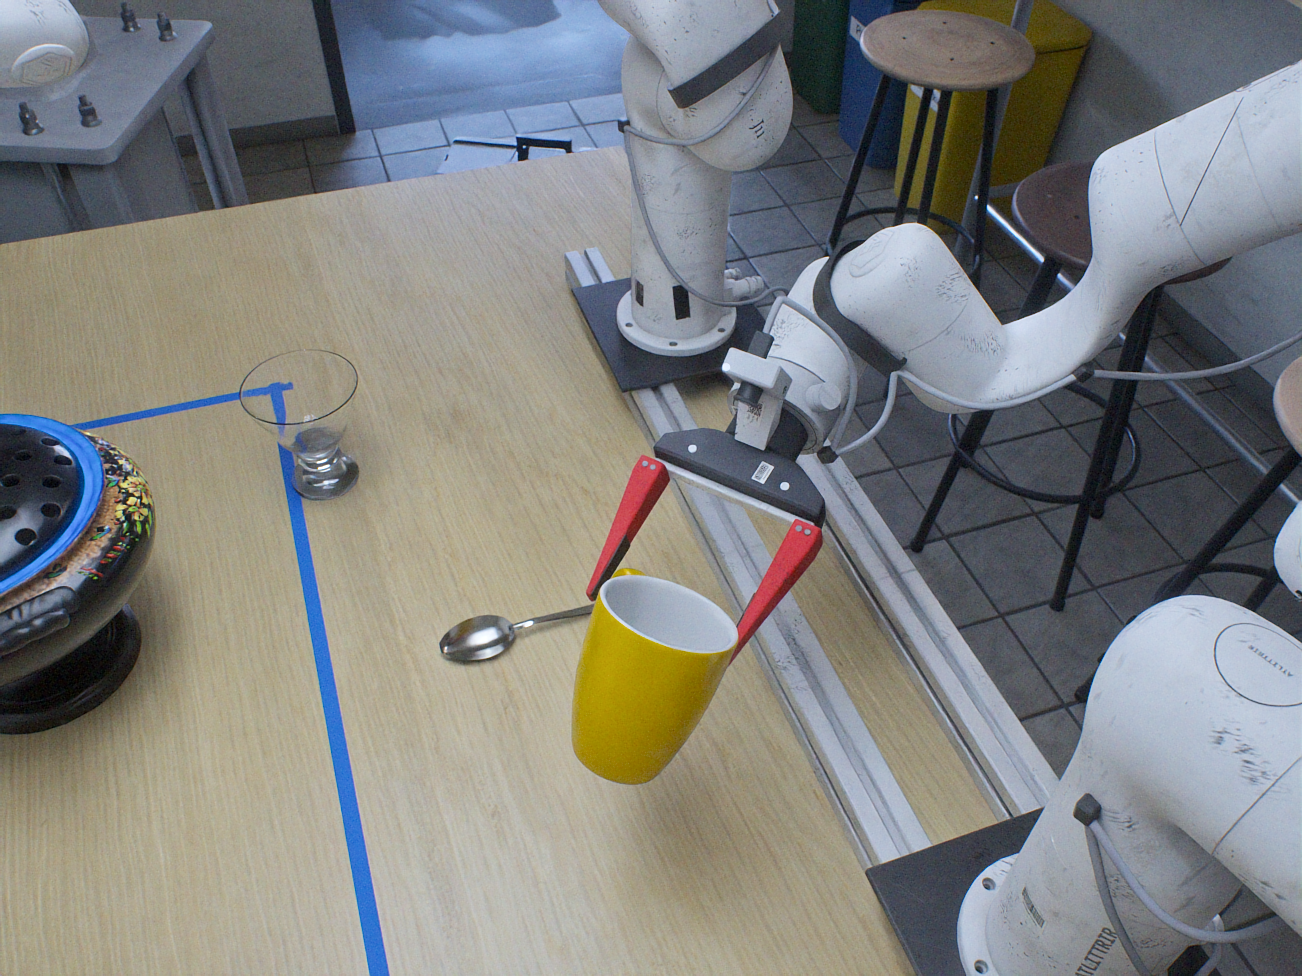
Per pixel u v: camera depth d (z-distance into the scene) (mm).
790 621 863
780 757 823
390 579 940
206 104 1774
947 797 801
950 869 713
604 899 743
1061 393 2434
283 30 2987
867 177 3095
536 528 985
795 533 694
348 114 3199
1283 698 439
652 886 750
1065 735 1812
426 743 827
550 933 727
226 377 1129
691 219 993
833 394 713
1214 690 448
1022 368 711
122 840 769
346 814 785
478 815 786
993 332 715
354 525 984
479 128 3270
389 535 976
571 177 1424
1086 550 2105
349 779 805
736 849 770
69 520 746
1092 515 2162
